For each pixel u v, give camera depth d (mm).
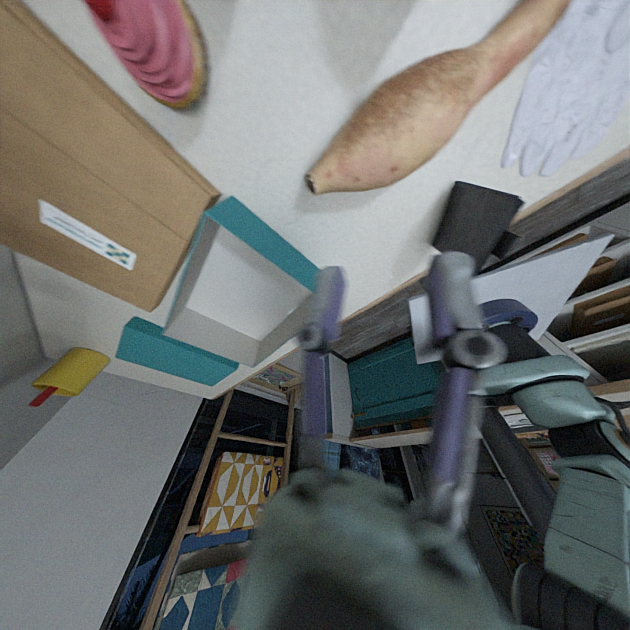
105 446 913
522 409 336
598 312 808
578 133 165
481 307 411
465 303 57
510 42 117
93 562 752
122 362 505
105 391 1001
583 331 909
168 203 189
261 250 185
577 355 806
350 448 1958
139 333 356
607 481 212
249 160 183
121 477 904
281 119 162
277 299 320
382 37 132
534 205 210
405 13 125
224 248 251
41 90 135
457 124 133
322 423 63
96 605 716
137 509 893
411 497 2829
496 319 394
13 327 346
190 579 750
